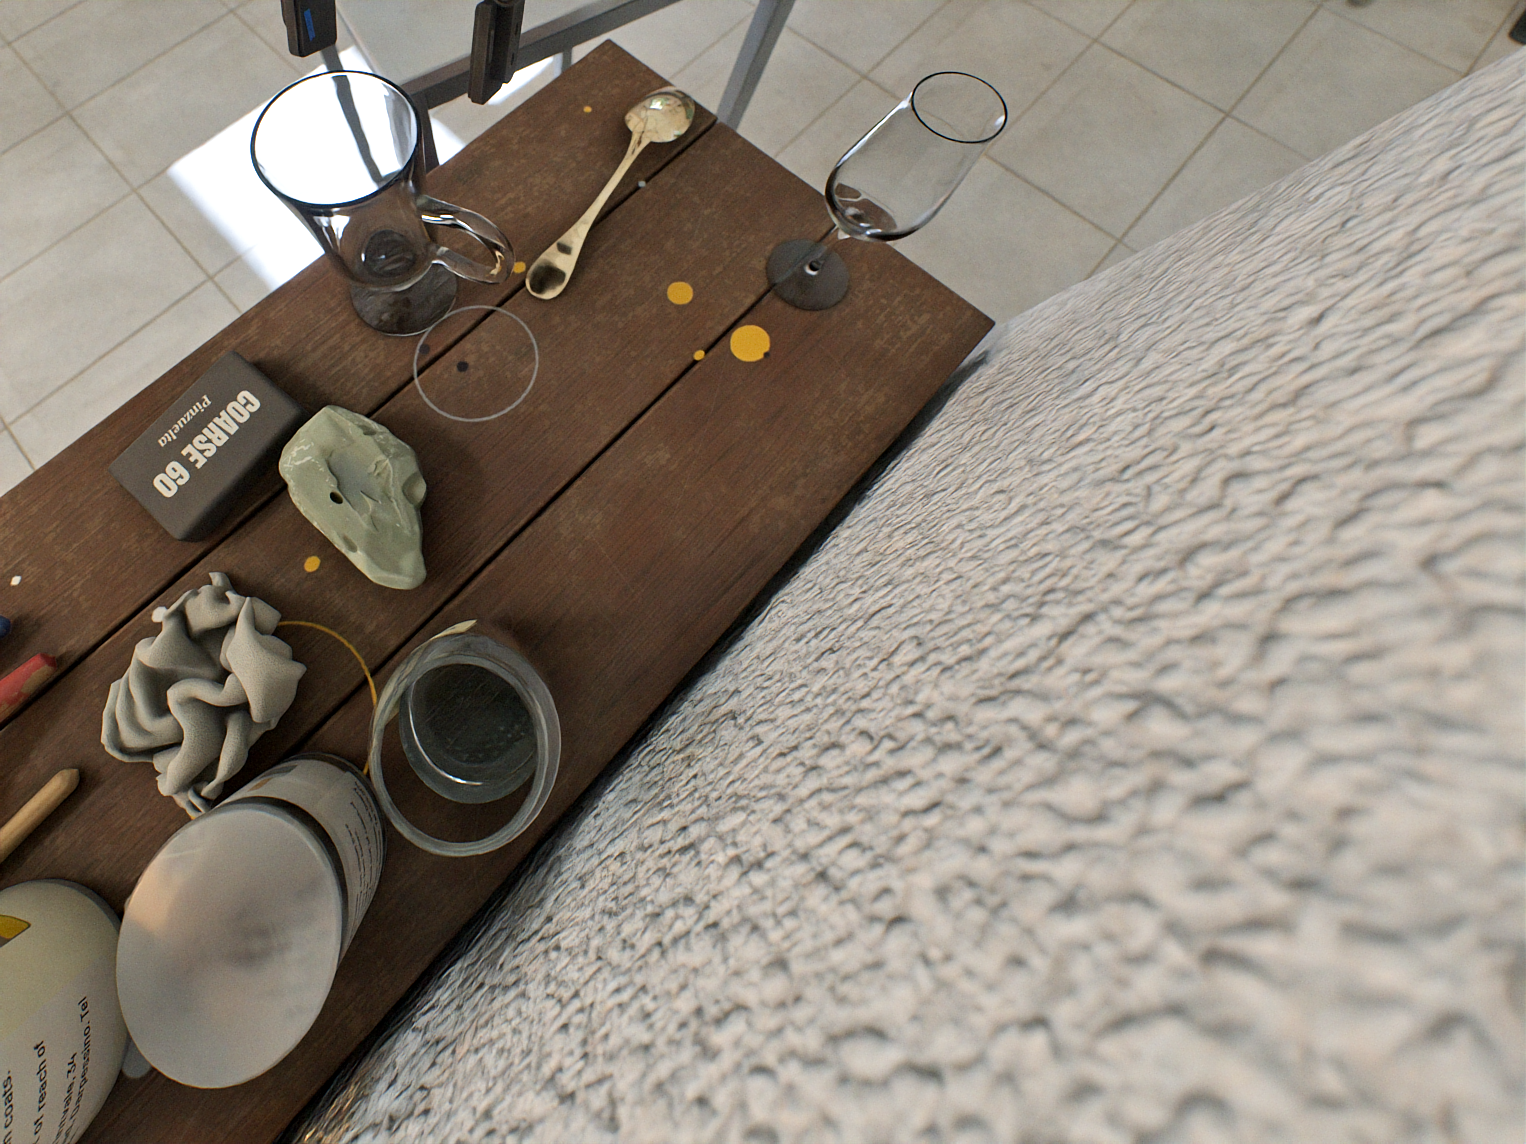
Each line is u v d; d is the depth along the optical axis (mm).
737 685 286
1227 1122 72
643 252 408
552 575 338
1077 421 230
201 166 1449
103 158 1466
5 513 358
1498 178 158
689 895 188
